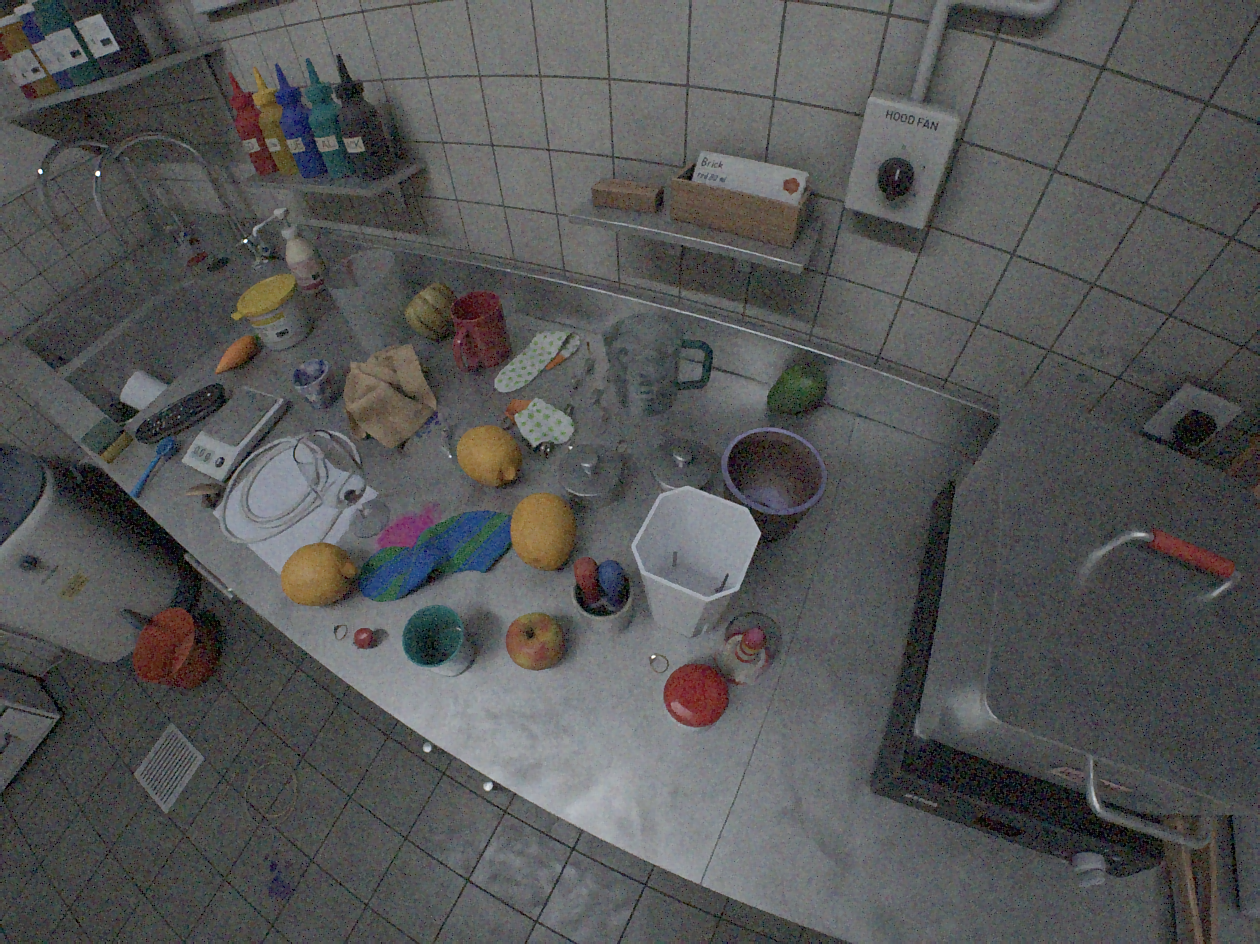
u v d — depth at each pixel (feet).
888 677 1.636
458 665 1.592
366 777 3.830
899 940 1.137
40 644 3.896
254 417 2.300
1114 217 1.268
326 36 1.906
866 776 1.441
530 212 2.350
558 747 1.525
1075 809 1.140
